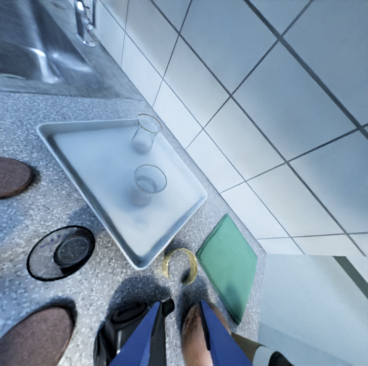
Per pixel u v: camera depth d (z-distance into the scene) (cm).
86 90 29.7
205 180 39.4
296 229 30.1
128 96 37.6
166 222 25.0
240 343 17.8
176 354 16.9
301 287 37.1
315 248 29.3
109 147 25.9
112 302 15.9
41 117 21.6
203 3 22.9
